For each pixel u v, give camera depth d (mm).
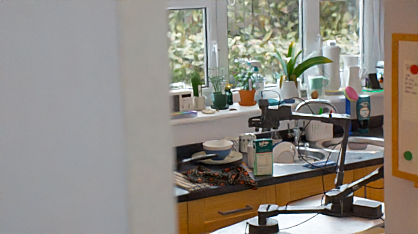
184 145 4278
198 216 3671
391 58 2412
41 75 912
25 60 901
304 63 4762
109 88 957
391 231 2491
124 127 965
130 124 960
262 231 3234
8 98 896
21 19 894
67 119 934
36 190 924
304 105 4553
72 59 929
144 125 970
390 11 2397
